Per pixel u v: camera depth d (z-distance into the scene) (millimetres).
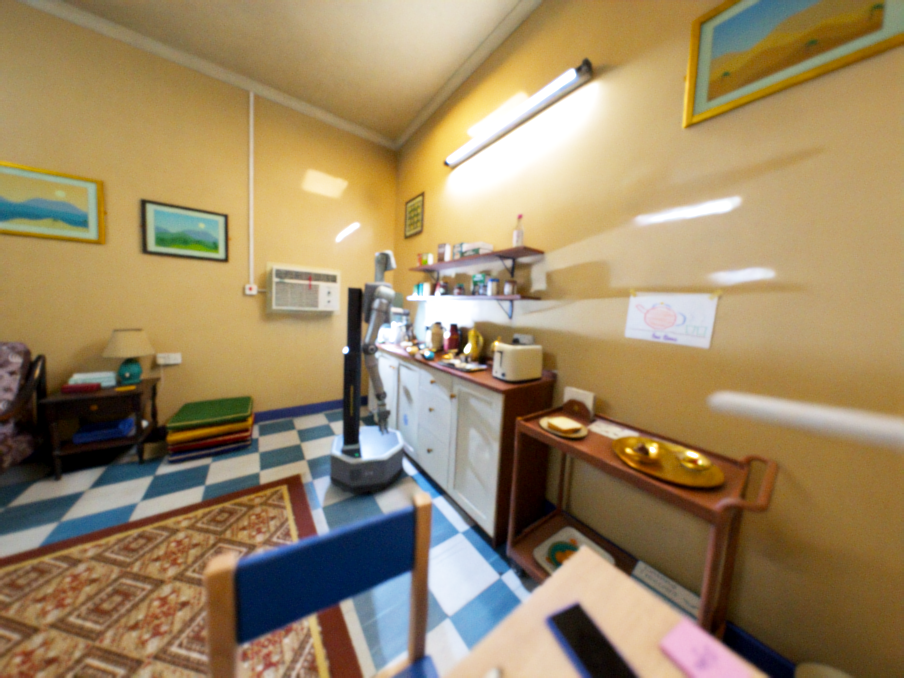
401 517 550
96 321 2016
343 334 3106
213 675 408
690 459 905
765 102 904
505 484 1383
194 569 1193
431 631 1013
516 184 1791
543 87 1615
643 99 1197
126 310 2103
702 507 694
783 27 861
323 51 2067
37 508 1470
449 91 2355
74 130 1869
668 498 753
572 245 1479
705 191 1035
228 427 2108
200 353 2389
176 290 2262
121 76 1970
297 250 2759
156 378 2184
